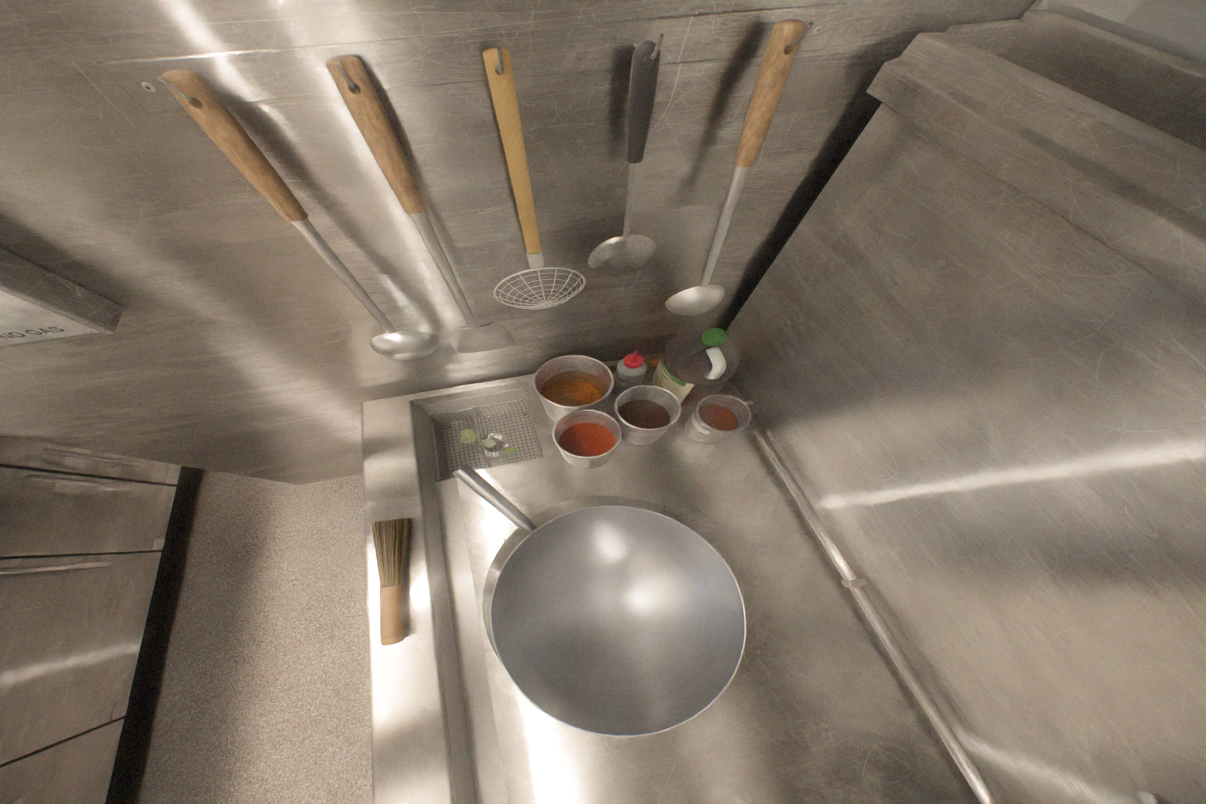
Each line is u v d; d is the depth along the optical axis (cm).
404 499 82.7
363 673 131.6
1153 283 30.6
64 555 111.7
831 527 80.3
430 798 59.0
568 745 65.6
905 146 44.8
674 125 45.8
